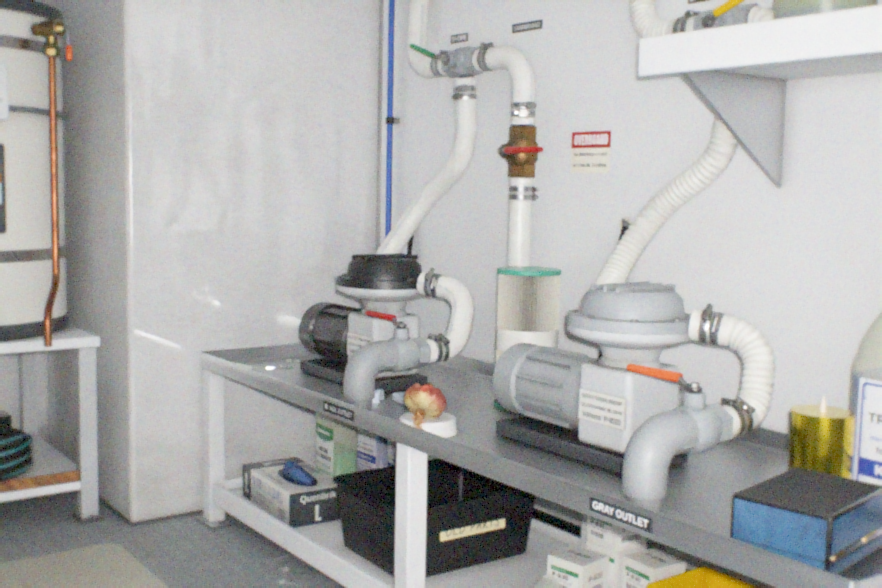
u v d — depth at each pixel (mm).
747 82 1450
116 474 2210
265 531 1965
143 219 2101
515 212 1885
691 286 1667
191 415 2206
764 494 1082
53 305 2025
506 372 1585
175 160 2130
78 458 2167
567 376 1493
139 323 2117
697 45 1274
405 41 2292
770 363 1319
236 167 2214
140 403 2135
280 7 2240
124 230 2099
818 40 1139
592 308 1404
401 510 1566
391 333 1912
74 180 2355
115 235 2144
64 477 2139
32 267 2100
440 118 2199
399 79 2318
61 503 2285
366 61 2385
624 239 1608
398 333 1742
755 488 1103
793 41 1164
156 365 2148
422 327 2289
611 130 1795
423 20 2157
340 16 2332
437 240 2228
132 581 1844
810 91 1474
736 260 1592
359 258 1910
